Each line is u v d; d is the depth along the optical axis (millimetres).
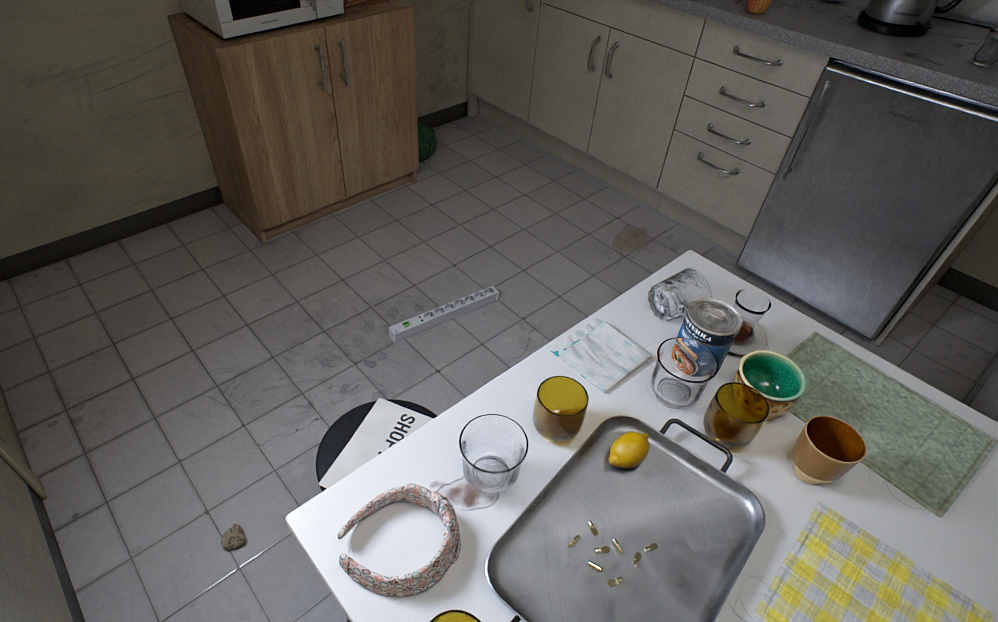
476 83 3164
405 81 2435
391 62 2340
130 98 2180
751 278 2378
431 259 2406
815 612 737
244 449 1731
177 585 1445
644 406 966
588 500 838
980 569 786
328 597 1435
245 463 1698
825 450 878
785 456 904
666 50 2242
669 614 728
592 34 2466
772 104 2028
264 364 1972
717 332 940
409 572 759
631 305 1144
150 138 2303
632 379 1008
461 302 2174
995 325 2216
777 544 801
